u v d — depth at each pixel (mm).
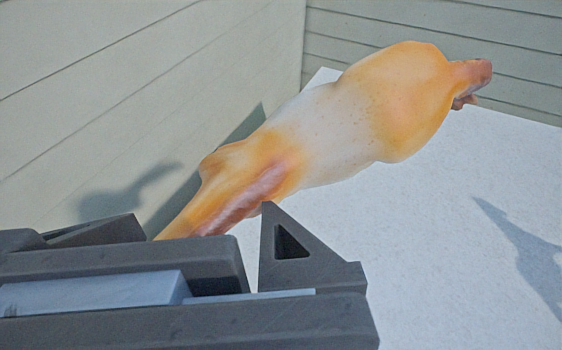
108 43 557
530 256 485
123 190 736
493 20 1047
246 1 907
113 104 617
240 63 1012
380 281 456
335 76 863
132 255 59
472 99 184
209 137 1008
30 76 463
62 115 531
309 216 536
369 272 466
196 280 60
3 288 58
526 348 396
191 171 988
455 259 481
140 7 590
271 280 79
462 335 406
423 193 573
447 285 452
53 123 522
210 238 61
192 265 57
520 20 1012
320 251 87
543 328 413
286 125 120
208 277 59
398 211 544
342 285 76
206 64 847
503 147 662
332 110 113
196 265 57
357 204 554
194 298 58
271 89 1333
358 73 109
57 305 53
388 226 522
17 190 510
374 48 1322
